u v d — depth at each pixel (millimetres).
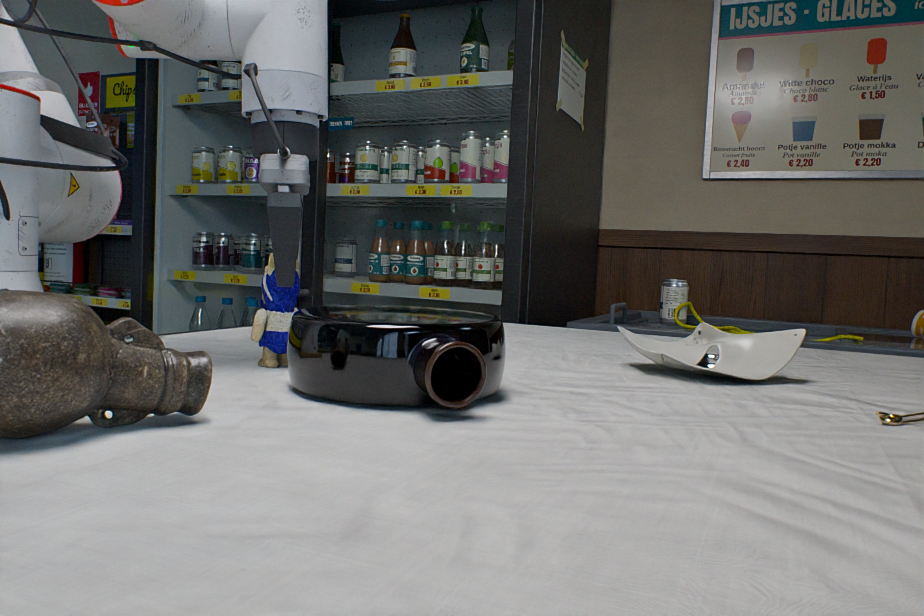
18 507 310
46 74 3227
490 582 259
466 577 262
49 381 389
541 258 1712
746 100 1991
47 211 633
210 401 538
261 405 532
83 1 3112
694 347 832
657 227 2116
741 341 810
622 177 2155
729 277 2036
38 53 3245
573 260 1944
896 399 690
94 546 274
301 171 648
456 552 284
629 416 555
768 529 326
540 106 1637
